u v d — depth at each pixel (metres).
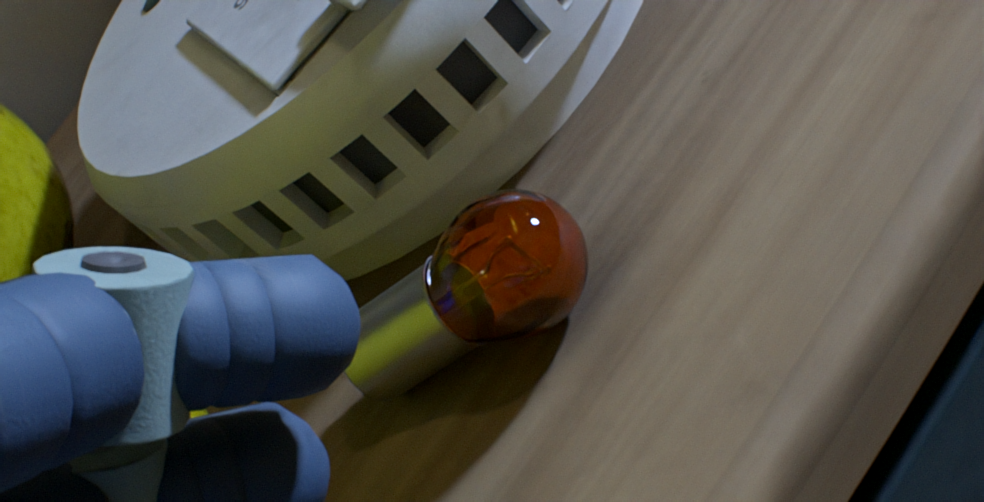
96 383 0.087
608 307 0.208
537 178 0.239
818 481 0.176
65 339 0.086
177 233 0.258
